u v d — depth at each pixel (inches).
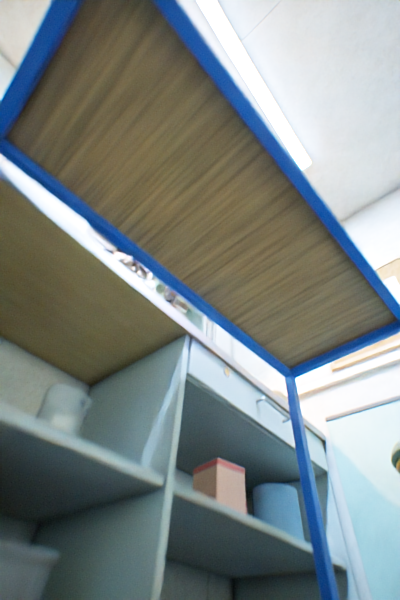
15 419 20.47
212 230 32.72
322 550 31.34
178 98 25.09
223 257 34.86
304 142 79.74
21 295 36.42
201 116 25.87
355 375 60.67
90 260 32.82
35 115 26.28
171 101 25.24
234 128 26.37
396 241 75.23
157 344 41.21
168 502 26.10
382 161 82.08
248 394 44.11
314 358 45.41
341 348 43.25
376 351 60.54
